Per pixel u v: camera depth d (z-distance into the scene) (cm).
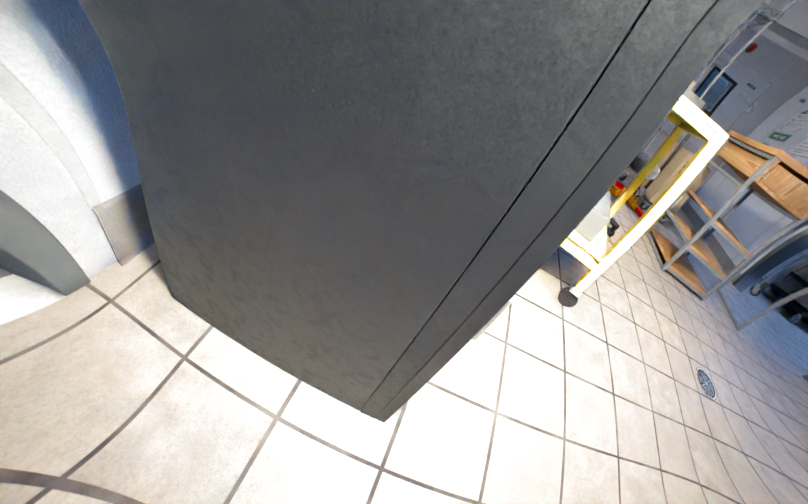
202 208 33.6
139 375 41.0
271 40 20.0
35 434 32.7
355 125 22.9
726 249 302.2
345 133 23.5
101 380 37.9
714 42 13.2
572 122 18.8
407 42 18.4
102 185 41.6
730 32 12.8
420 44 18.4
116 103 37.8
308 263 33.7
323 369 48.6
